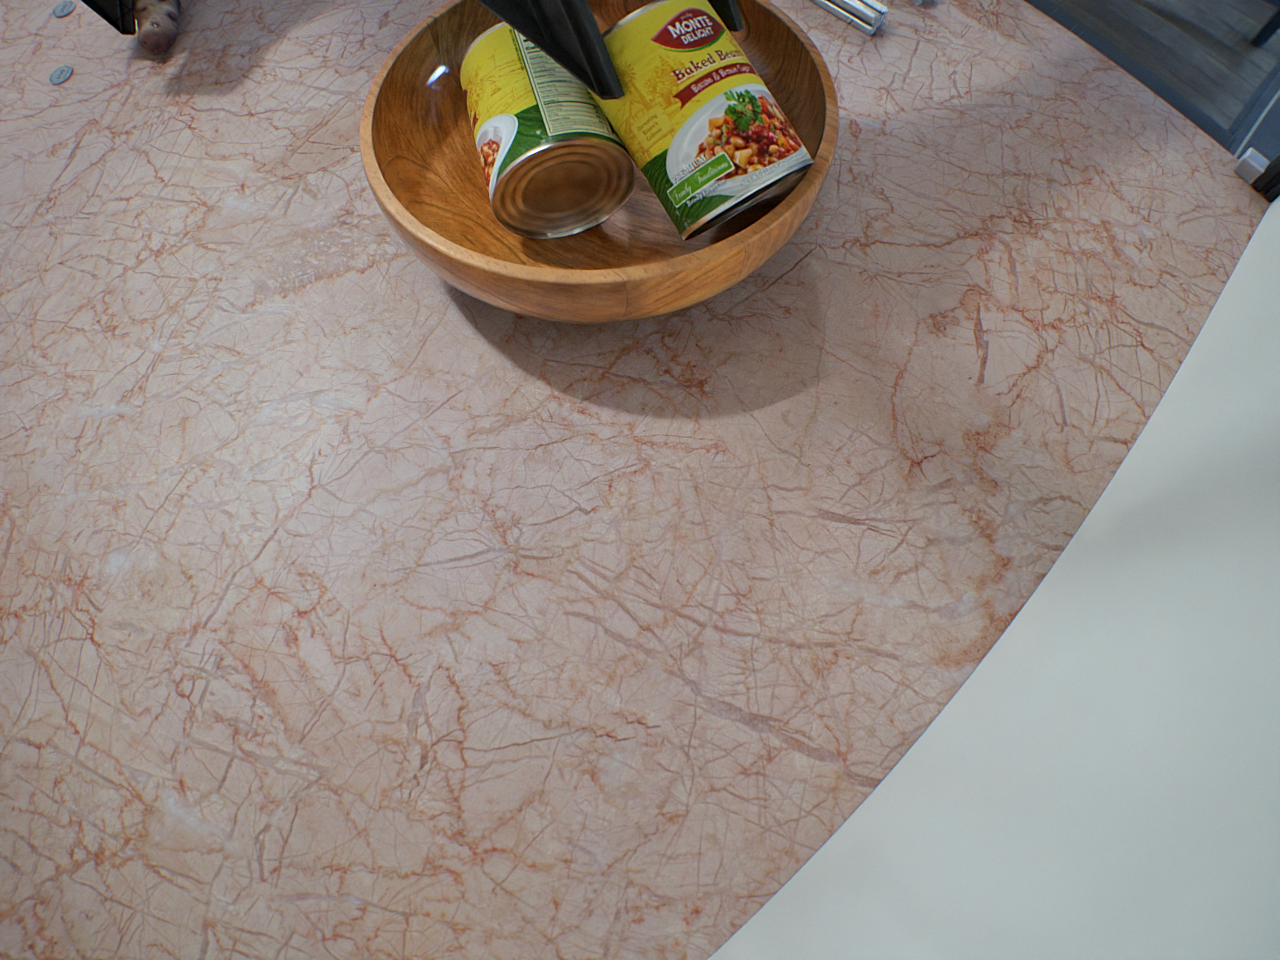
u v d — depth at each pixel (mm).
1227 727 131
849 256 432
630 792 336
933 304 422
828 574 370
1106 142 474
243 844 322
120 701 344
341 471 388
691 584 369
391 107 395
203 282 430
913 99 479
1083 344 415
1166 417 363
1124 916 114
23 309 429
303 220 444
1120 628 227
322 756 339
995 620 361
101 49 523
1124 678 197
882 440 393
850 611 364
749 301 421
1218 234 449
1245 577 169
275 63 499
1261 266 371
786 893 307
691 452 391
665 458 390
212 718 343
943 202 447
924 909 189
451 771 338
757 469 388
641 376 405
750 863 325
